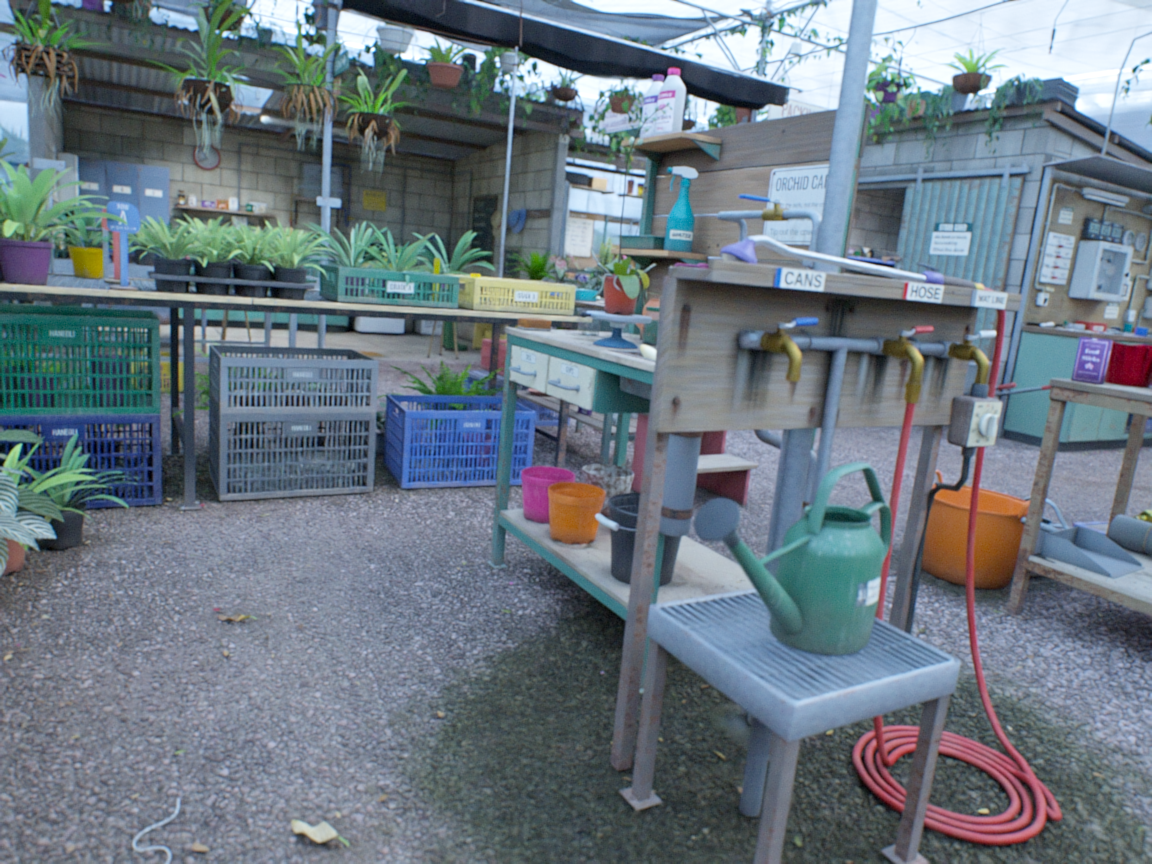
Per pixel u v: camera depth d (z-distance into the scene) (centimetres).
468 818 146.2
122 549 254.5
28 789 142.6
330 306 304.0
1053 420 253.6
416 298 325.8
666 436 150.9
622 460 284.1
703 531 116.2
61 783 145.0
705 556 237.5
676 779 163.3
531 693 191.1
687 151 251.9
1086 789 172.2
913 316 174.2
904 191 963.7
